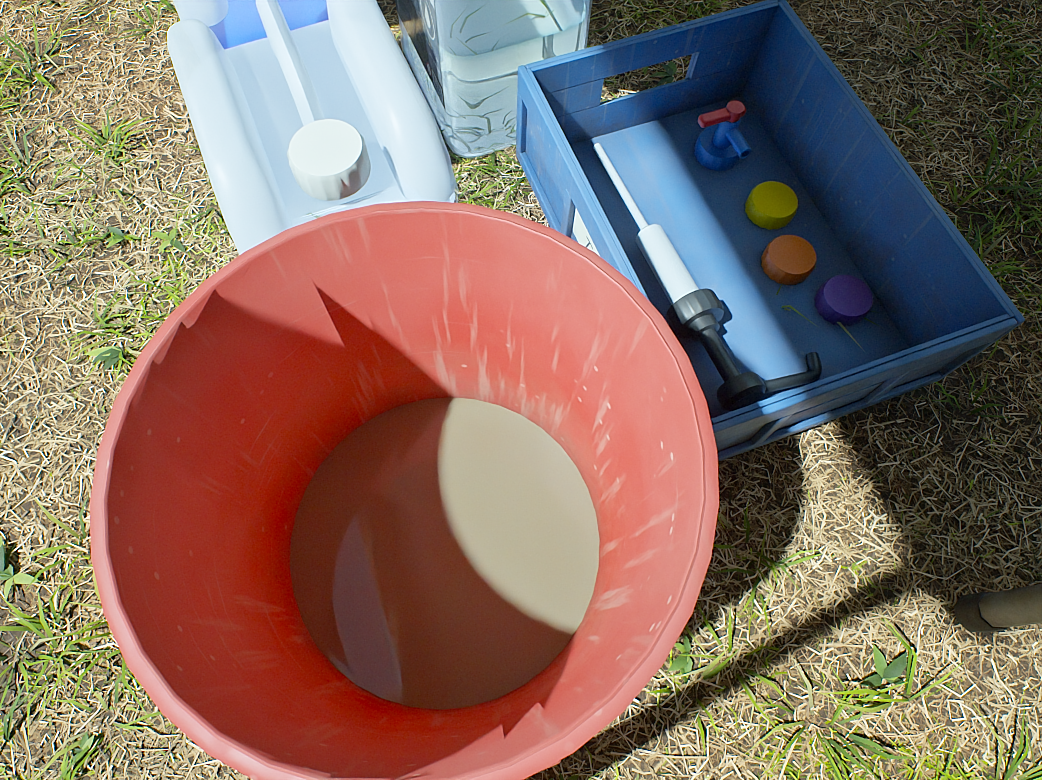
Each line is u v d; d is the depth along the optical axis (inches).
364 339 17.04
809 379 22.66
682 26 23.99
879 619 20.95
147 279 25.53
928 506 22.28
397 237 14.21
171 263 25.54
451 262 14.94
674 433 12.81
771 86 26.25
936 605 21.08
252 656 13.71
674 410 12.69
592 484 19.03
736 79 27.18
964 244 20.45
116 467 11.62
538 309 15.46
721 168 26.56
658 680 20.12
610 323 13.87
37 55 29.78
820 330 23.93
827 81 23.36
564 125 26.04
